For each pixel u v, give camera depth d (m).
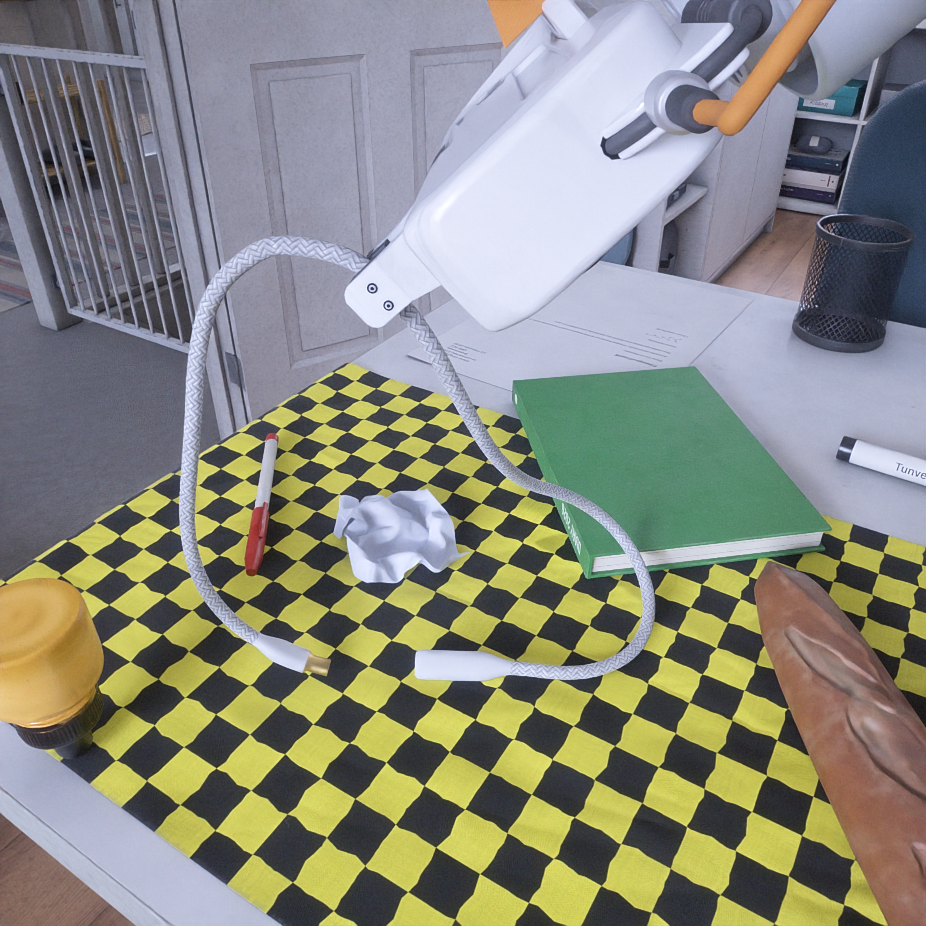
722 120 0.120
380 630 0.436
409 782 0.360
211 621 0.442
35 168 2.202
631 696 0.398
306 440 0.593
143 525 0.510
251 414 1.780
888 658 0.419
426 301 1.884
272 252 0.281
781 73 0.116
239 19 1.387
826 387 0.660
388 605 0.452
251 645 0.427
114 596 0.458
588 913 0.312
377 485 0.547
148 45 1.438
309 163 1.578
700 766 0.366
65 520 1.692
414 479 0.552
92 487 1.790
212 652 0.423
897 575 0.471
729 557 0.480
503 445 0.587
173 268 2.813
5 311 2.583
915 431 0.604
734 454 0.543
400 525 0.486
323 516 0.519
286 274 1.670
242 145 1.493
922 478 0.537
